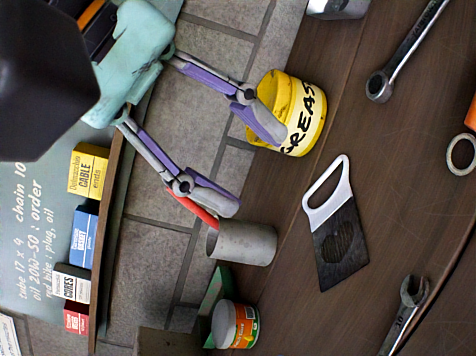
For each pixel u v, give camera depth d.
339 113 0.317
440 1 0.177
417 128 0.207
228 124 0.539
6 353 0.609
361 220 0.249
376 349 0.189
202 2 0.452
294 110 0.327
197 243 0.606
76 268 0.521
